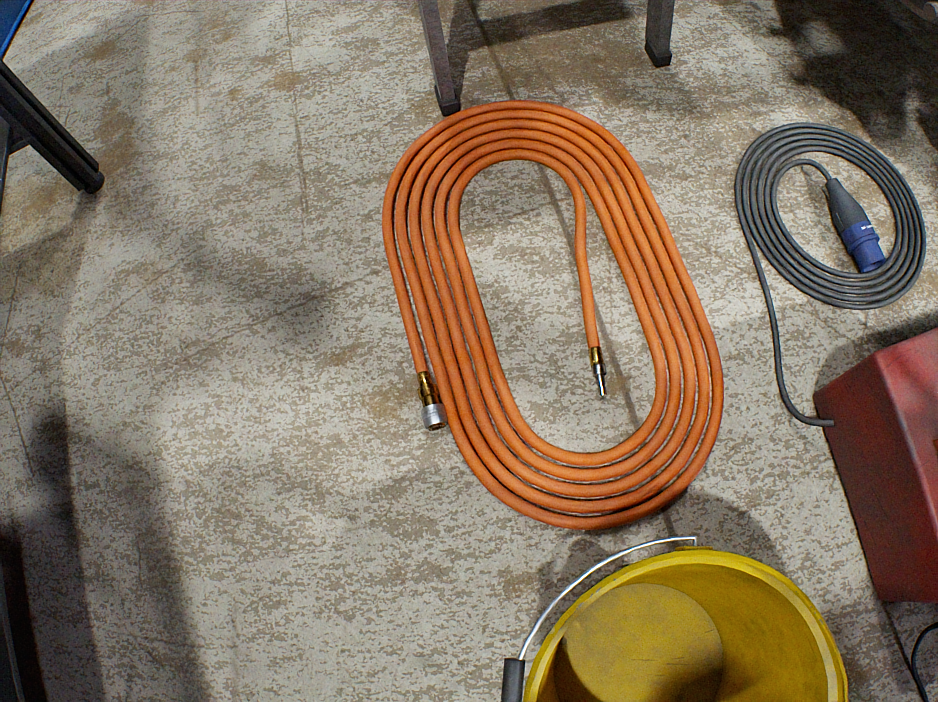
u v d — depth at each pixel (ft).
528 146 3.128
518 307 2.908
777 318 2.784
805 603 1.632
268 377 2.909
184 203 3.272
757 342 2.758
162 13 3.857
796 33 3.322
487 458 2.659
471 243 3.029
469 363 2.800
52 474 2.853
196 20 3.775
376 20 3.574
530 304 2.908
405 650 2.485
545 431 2.724
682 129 3.142
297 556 2.642
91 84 3.707
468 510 2.648
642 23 3.404
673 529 2.545
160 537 2.712
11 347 3.113
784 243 2.865
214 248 3.158
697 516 2.551
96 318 3.105
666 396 2.687
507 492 2.613
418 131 3.265
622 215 2.964
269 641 2.533
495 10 3.517
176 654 2.535
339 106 3.373
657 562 1.688
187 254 3.165
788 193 2.980
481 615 2.507
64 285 3.197
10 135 2.652
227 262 3.123
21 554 2.731
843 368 2.680
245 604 2.591
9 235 3.373
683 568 1.873
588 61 3.332
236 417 2.862
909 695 2.177
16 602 2.651
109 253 3.227
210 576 2.640
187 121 3.467
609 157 3.071
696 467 2.565
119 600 2.629
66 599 2.644
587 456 2.625
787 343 2.743
